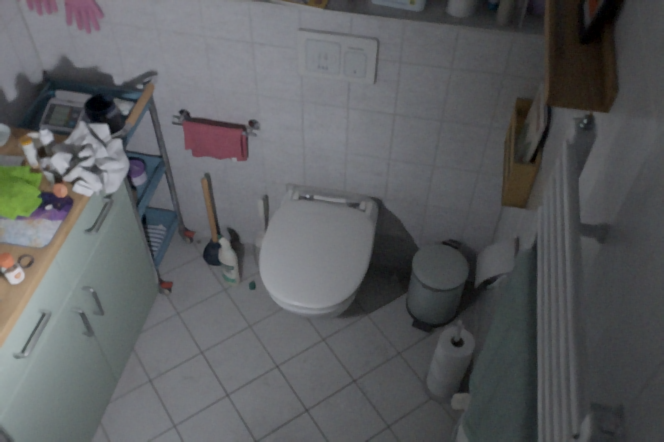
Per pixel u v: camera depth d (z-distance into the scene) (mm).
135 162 2490
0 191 1840
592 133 1064
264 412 2383
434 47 1972
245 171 2533
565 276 970
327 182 2489
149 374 2473
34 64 2295
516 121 1963
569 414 837
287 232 2319
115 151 2004
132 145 2550
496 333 1398
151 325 2605
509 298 1300
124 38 2175
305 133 2327
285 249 2271
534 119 1861
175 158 2556
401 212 2533
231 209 2723
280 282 2187
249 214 2721
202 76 2228
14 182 1869
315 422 2362
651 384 819
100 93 2332
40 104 2281
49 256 1750
